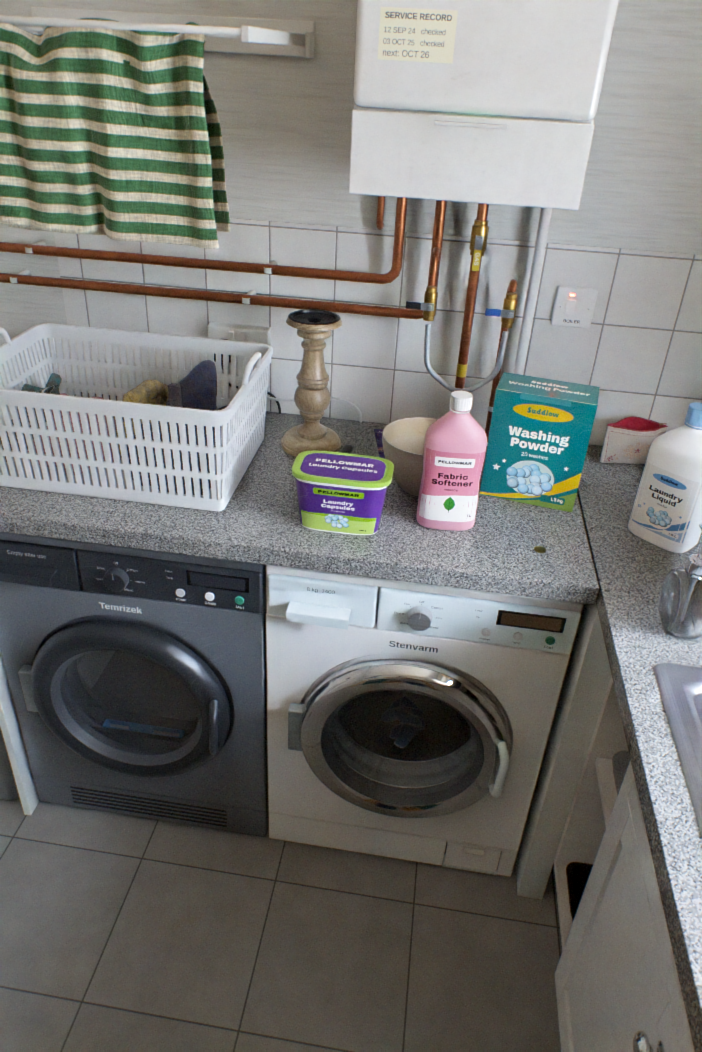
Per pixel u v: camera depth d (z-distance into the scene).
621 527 1.496
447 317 1.709
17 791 1.942
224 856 1.849
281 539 1.403
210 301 1.769
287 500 1.525
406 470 1.495
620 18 1.388
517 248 1.612
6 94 1.246
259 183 1.626
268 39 1.192
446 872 1.841
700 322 1.636
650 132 1.473
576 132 1.229
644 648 1.187
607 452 1.719
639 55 1.413
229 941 1.674
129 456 1.518
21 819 1.910
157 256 1.675
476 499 1.429
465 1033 1.538
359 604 1.454
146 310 1.804
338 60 1.487
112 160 1.257
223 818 1.863
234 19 1.465
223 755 1.741
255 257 1.702
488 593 1.400
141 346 1.853
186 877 1.798
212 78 1.535
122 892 1.759
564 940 1.540
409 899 1.777
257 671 1.589
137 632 1.543
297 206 1.638
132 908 1.728
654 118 1.461
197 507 1.473
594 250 1.592
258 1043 1.505
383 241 1.644
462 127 1.249
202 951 1.653
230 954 1.650
